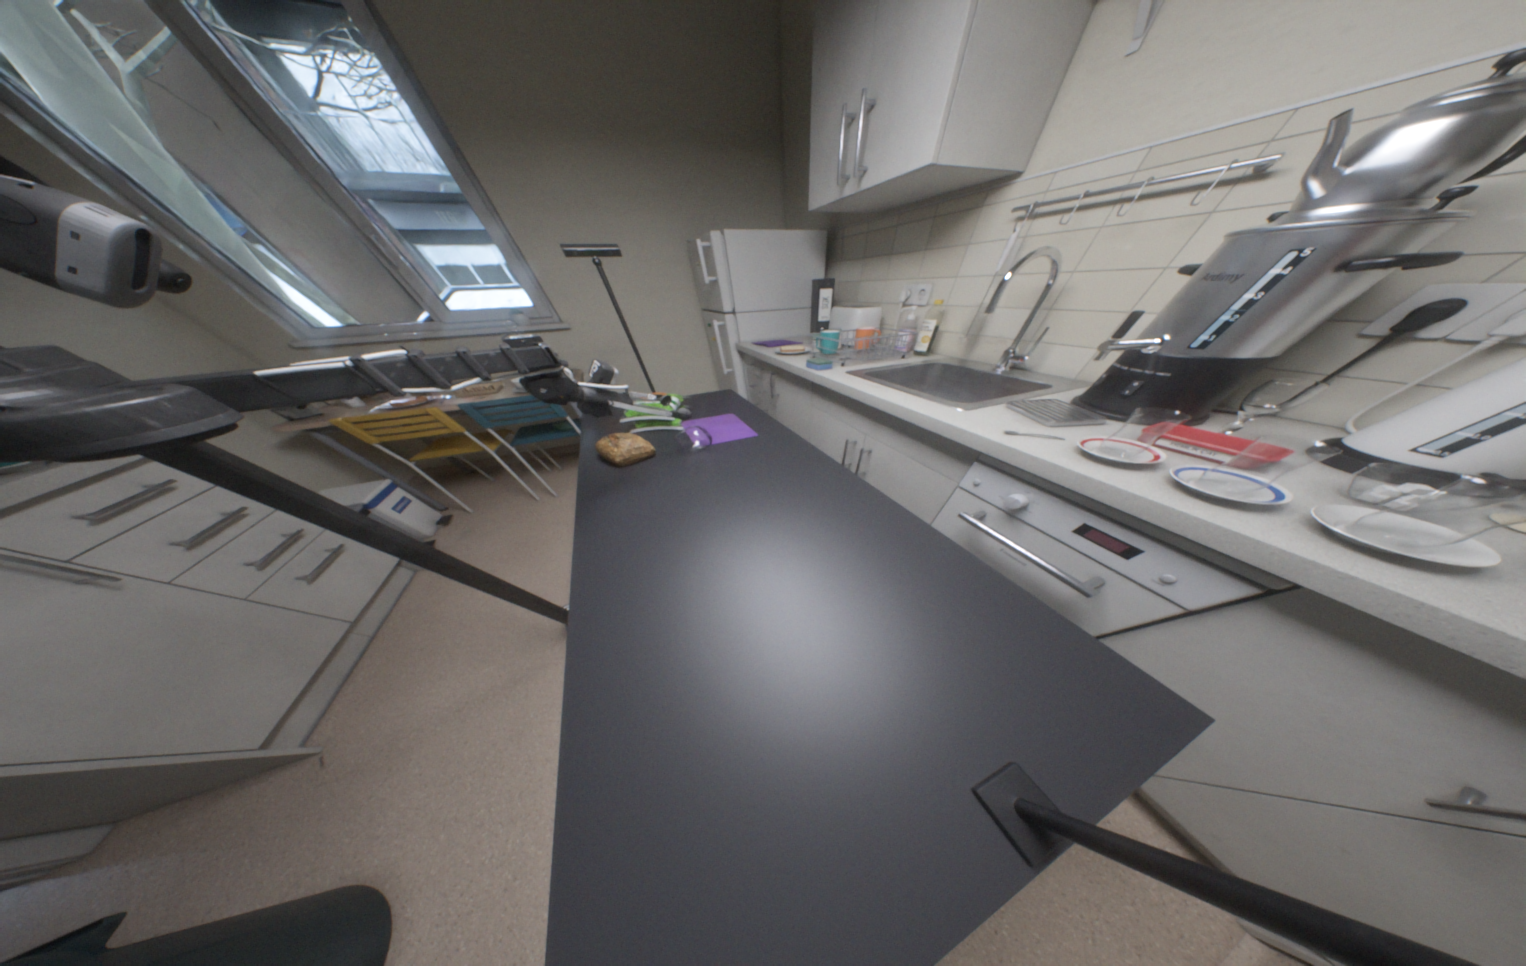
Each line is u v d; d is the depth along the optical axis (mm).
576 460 2270
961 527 772
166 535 762
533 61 1130
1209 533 374
